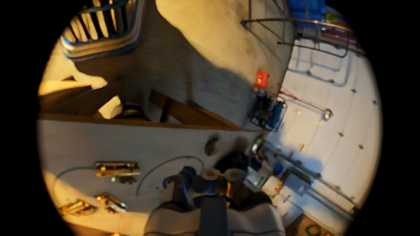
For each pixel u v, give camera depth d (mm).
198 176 110
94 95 244
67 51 197
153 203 205
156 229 51
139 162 147
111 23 233
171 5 515
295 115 2236
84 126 79
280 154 2463
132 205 167
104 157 107
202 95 1097
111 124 103
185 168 148
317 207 1561
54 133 52
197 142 213
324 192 1544
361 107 1067
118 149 118
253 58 1343
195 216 58
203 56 902
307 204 1761
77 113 162
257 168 448
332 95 1592
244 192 84
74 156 76
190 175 137
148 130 139
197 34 762
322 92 1764
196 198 115
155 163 168
